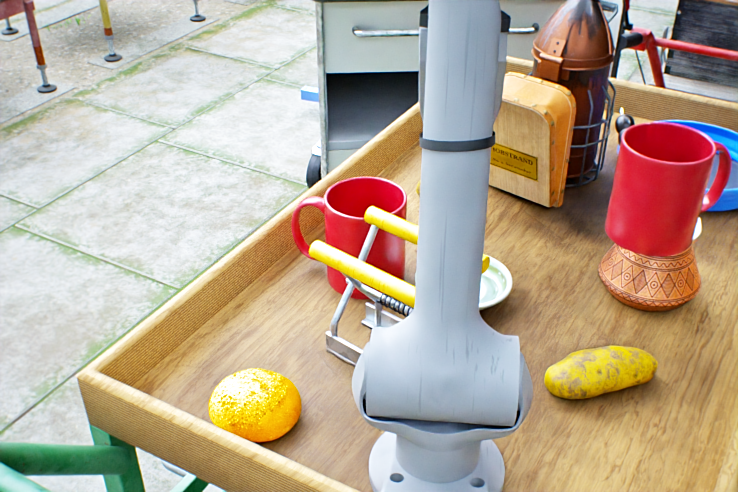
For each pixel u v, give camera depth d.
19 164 2.723
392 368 0.594
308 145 2.833
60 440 1.772
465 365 0.588
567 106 0.936
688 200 0.754
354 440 0.711
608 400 0.750
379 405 0.601
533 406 0.744
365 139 1.561
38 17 3.805
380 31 1.418
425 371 0.590
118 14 3.853
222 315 0.845
